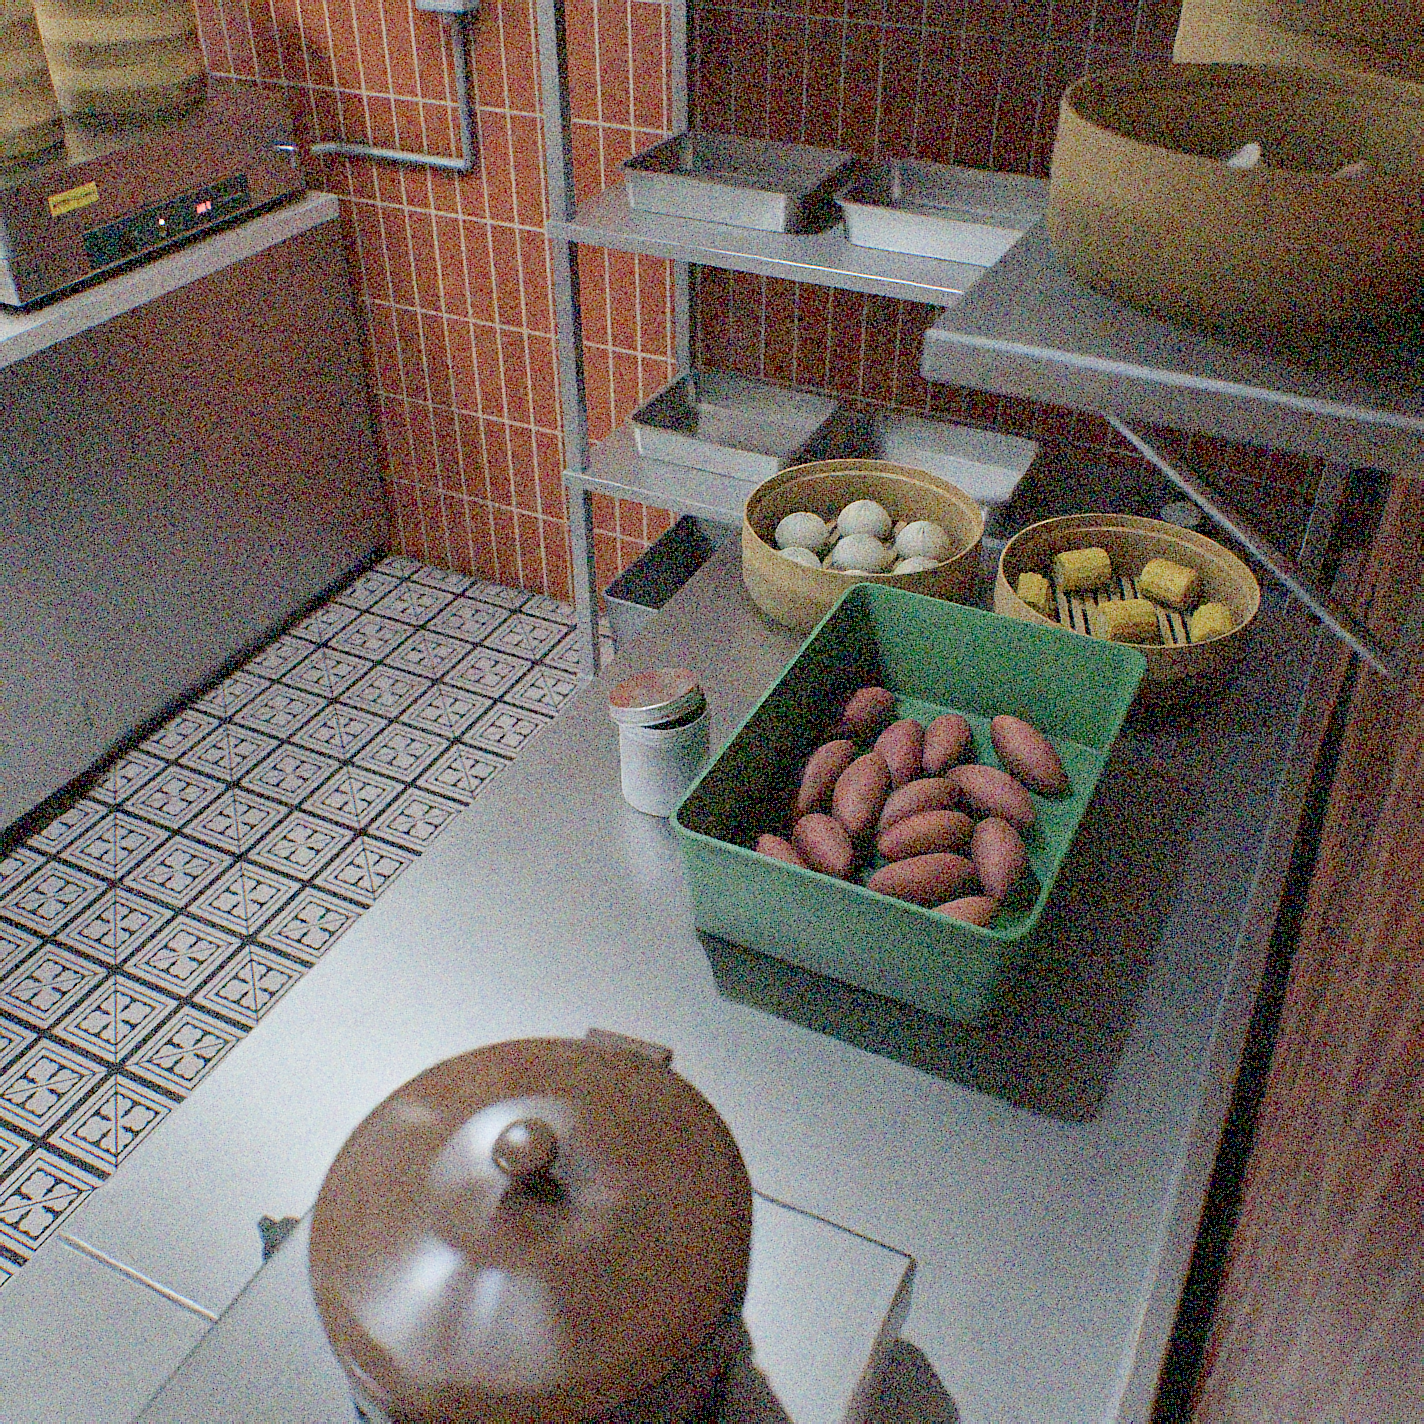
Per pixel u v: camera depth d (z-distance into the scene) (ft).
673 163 7.491
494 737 9.200
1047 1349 2.940
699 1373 2.230
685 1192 2.334
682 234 6.822
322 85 8.953
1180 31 3.728
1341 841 3.070
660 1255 2.239
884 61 7.331
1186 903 4.004
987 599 5.292
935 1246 3.133
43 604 7.903
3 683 7.798
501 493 10.189
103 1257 3.098
